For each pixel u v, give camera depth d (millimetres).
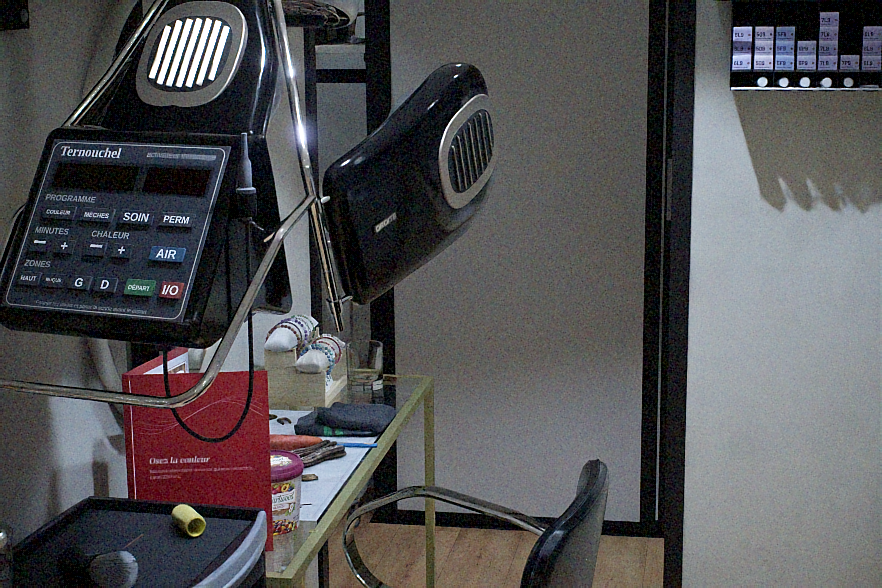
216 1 1863
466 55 4541
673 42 4449
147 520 2296
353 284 1846
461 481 4817
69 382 2392
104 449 2538
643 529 4740
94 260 1720
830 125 3507
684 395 3680
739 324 3636
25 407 2241
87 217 1743
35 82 2244
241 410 2407
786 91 3508
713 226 3599
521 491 4789
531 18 4486
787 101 3512
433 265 4689
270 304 1790
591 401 4691
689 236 3600
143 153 1754
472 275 4675
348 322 4845
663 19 4416
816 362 3623
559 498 4773
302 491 2737
